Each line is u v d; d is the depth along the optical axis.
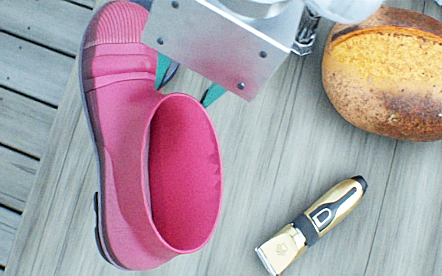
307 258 0.835
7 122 1.718
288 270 0.830
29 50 1.768
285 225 0.843
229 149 0.861
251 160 0.860
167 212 0.643
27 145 1.707
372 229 0.850
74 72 0.870
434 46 0.796
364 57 0.799
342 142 0.875
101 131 0.632
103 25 0.643
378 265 0.839
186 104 0.593
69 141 0.847
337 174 0.864
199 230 0.586
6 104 1.729
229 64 0.478
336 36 0.815
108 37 0.640
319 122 0.879
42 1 1.806
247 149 0.863
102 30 0.643
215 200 0.585
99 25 0.646
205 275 0.821
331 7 0.368
